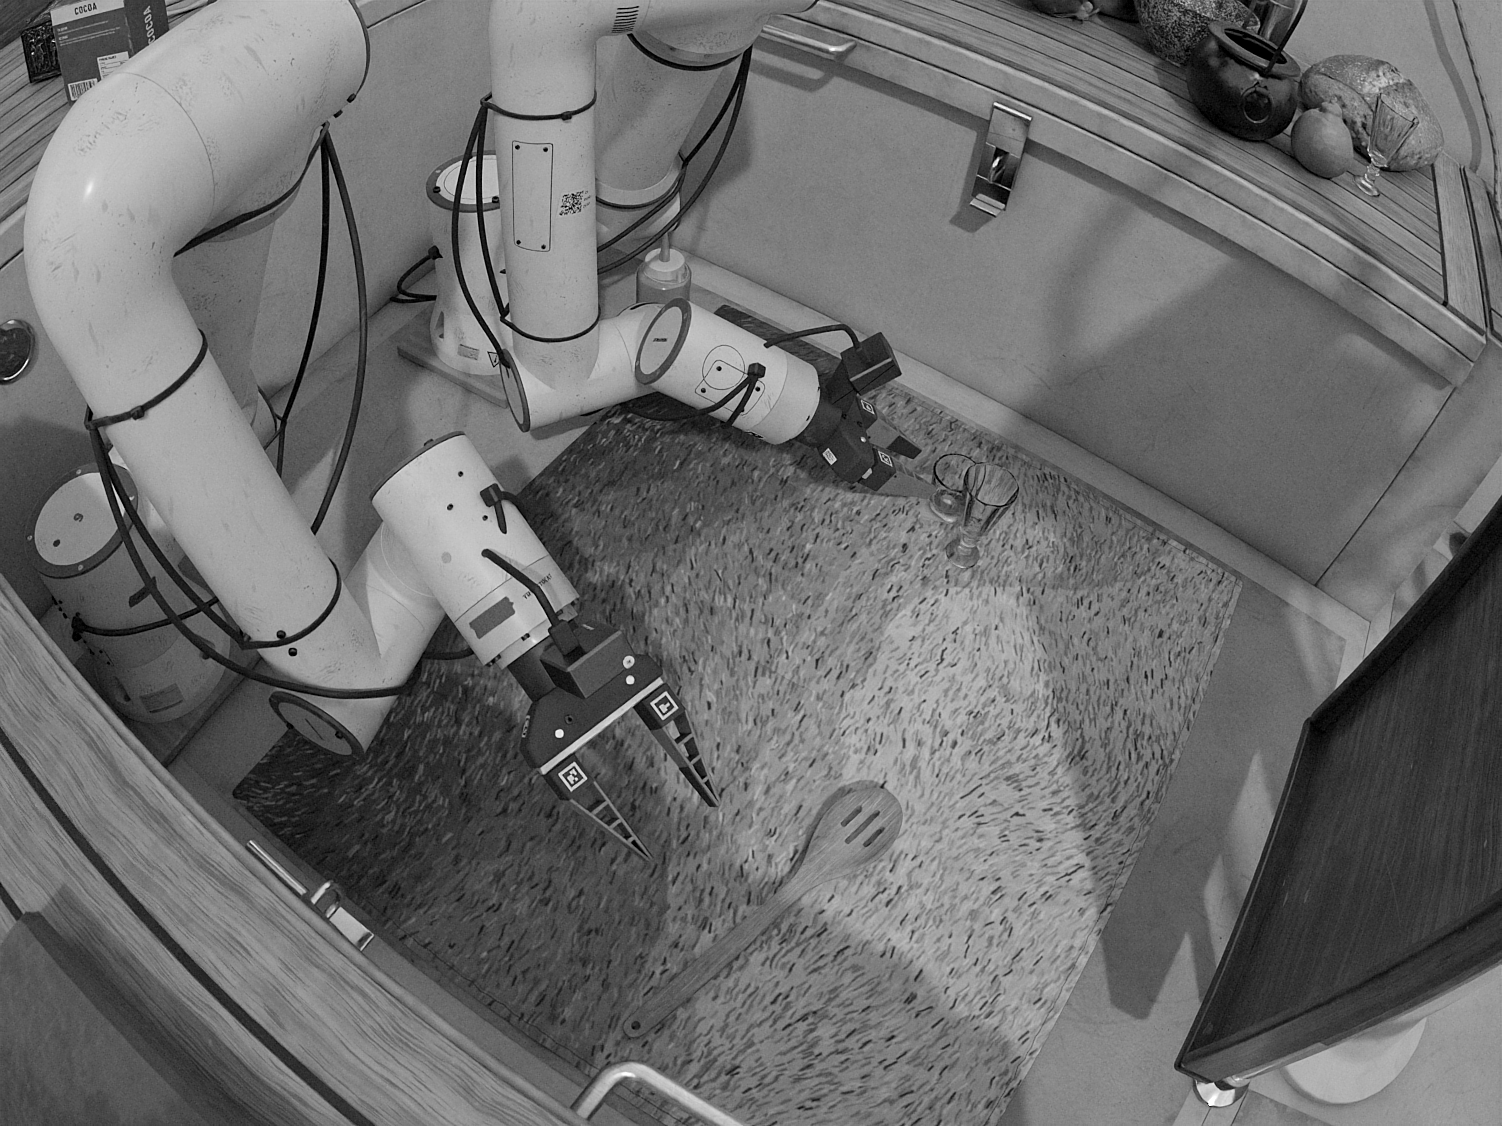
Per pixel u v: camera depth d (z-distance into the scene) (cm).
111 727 39.9
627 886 80.1
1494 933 34.2
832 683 92.4
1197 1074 62.4
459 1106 32.6
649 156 90.3
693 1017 74.1
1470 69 86.0
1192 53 79.1
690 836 82.7
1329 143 75.3
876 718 90.7
